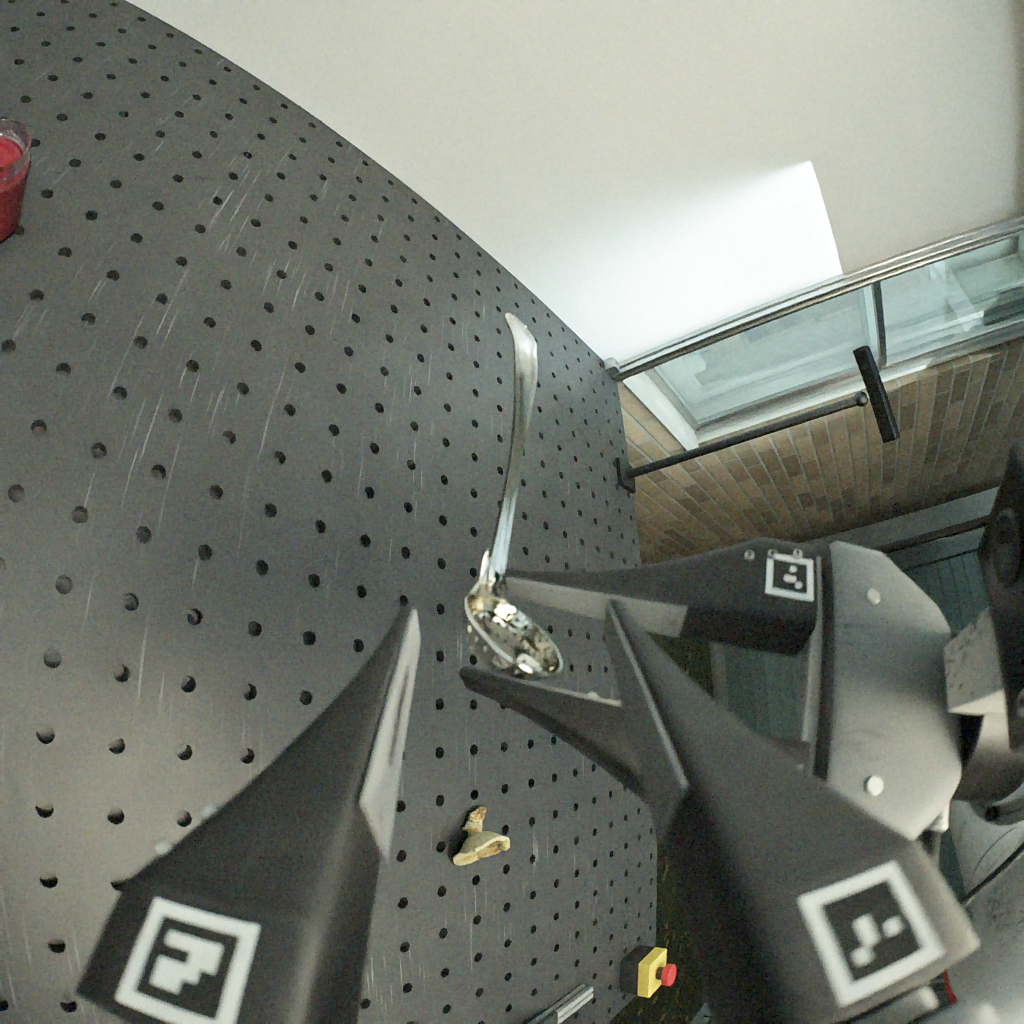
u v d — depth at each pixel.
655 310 0.936
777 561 0.164
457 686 0.503
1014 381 1.071
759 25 0.389
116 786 0.230
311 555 0.411
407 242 0.632
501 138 0.597
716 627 0.166
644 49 0.454
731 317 0.934
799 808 0.064
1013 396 1.144
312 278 0.482
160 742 0.266
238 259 0.409
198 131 0.382
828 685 0.133
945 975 0.106
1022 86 0.303
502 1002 0.394
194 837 0.060
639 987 0.537
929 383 1.156
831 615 0.147
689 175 0.639
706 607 0.161
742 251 0.773
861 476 1.773
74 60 0.253
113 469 0.288
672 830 0.079
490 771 0.503
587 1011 0.485
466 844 0.420
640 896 0.667
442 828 0.429
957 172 0.501
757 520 2.229
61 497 0.253
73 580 0.249
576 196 0.694
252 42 0.407
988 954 0.089
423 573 0.510
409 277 0.616
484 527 0.608
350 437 0.478
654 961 0.558
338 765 0.080
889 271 0.720
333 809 0.070
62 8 0.220
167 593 0.303
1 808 0.162
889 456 1.602
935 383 1.152
